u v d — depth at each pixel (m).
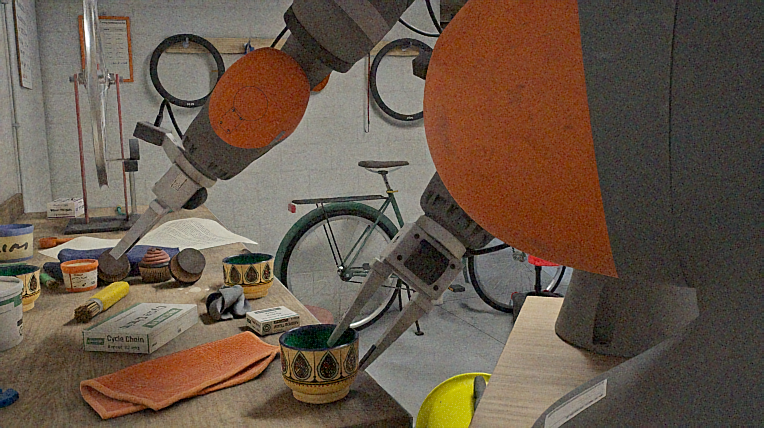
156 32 3.523
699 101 0.224
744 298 0.246
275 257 3.531
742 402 0.244
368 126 3.920
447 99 0.291
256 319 0.973
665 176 0.237
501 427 0.765
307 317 1.045
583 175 0.254
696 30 0.223
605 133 0.242
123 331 0.904
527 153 0.264
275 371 0.825
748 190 0.225
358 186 4.024
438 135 0.304
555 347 1.021
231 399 0.746
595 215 0.261
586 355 0.985
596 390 0.323
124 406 0.721
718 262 0.247
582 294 1.032
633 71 0.233
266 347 0.883
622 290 0.984
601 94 0.240
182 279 1.258
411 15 4.018
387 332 0.775
